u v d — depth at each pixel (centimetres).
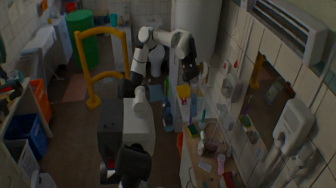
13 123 212.6
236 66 119.4
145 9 339.6
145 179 73.0
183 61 98.9
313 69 66.5
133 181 72.3
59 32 333.3
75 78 350.2
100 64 387.4
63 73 362.0
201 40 137.5
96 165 226.6
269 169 91.9
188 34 94.9
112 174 101.9
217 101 167.9
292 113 71.0
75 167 222.6
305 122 65.2
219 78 160.2
